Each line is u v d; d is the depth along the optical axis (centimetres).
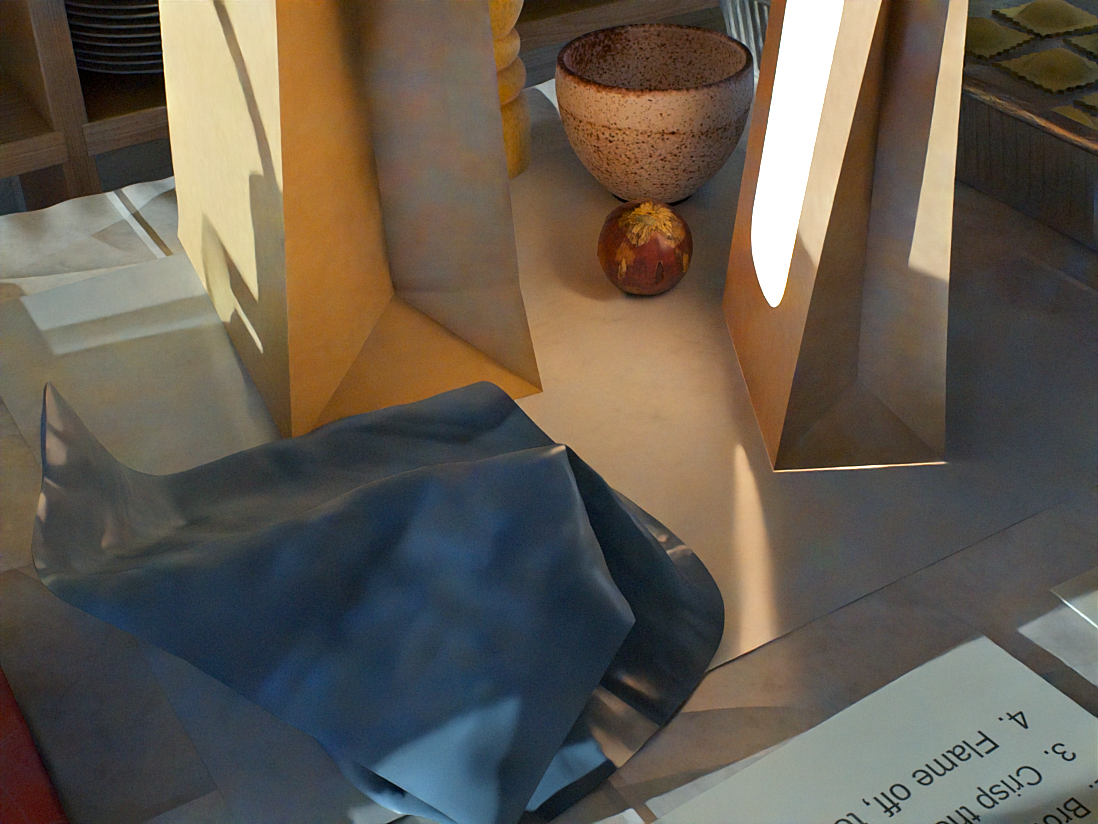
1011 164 69.6
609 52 74.1
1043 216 69.8
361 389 56.4
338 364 55.6
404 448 54.5
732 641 47.4
